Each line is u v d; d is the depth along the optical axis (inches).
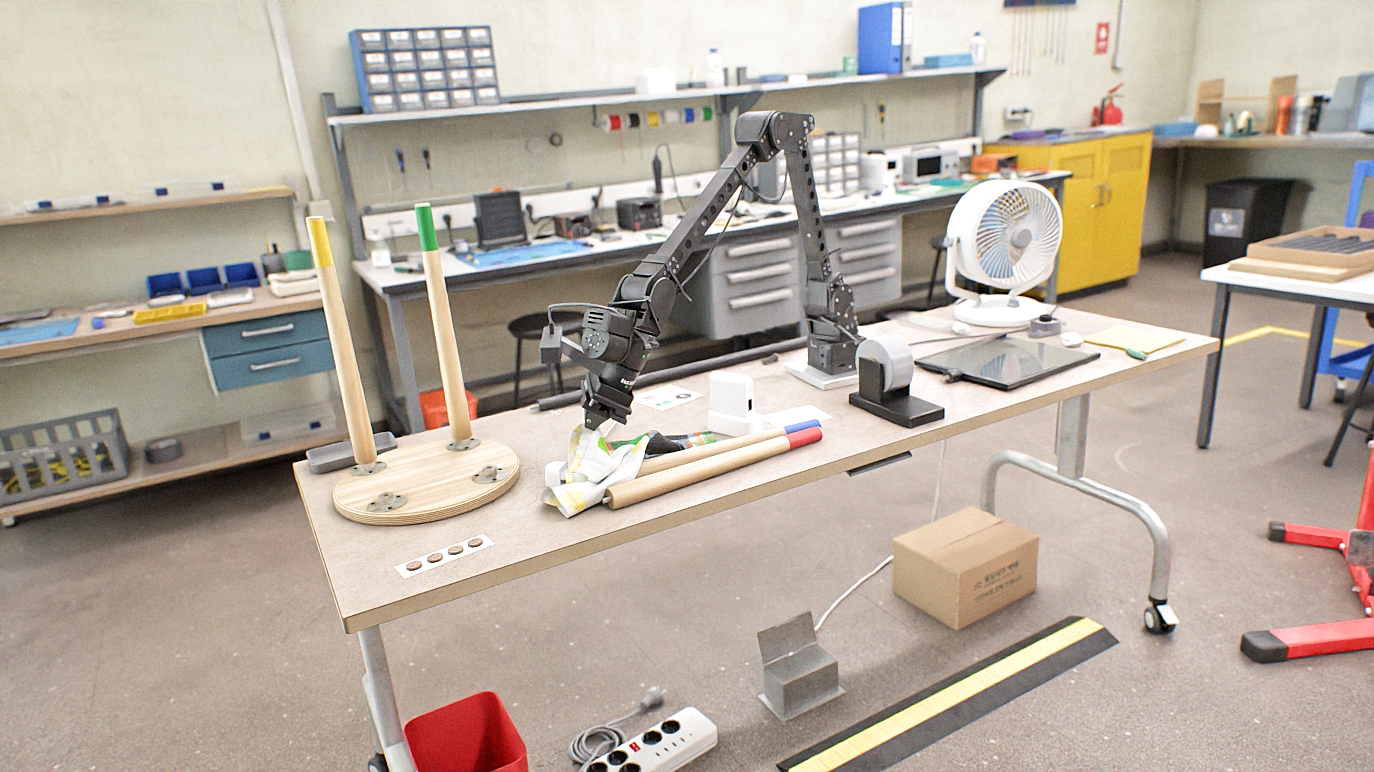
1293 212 208.50
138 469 117.35
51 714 83.46
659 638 86.98
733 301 143.12
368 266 130.45
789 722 74.35
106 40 116.00
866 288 156.96
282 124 127.94
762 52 162.52
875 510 109.05
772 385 70.91
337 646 90.00
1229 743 68.99
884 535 103.01
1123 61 207.24
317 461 62.30
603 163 153.07
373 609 43.57
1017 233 79.48
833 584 93.89
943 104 186.50
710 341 173.49
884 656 81.77
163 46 118.99
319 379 139.50
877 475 118.48
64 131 116.33
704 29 155.78
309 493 57.42
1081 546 97.67
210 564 108.85
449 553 48.04
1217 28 214.40
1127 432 125.99
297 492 127.56
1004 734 71.34
